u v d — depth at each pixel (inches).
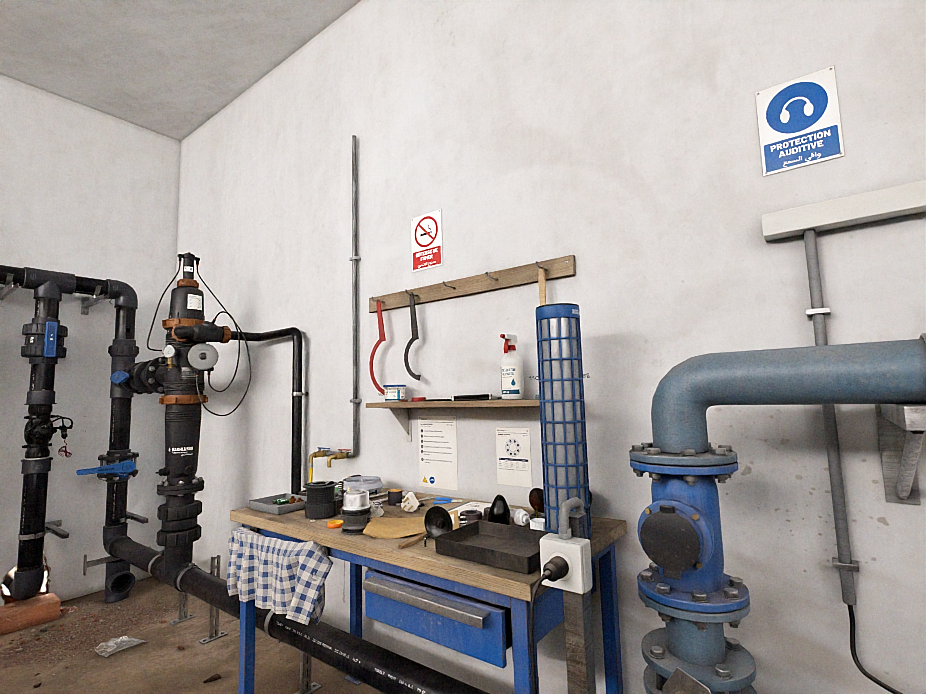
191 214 141.70
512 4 74.97
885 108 46.60
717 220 55.02
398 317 85.68
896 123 46.03
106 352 129.73
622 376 60.46
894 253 45.47
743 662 38.27
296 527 59.47
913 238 44.73
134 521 131.48
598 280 63.27
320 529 57.97
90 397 126.07
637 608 57.46
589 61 66.23
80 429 123.81
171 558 96.55
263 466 109.02
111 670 86.73
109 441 122.17
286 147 112.30
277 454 105.93
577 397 52.23
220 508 119.56
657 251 58.88
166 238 144.26
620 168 62.48
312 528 58.52
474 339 75.03
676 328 56.93
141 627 103.10
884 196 44.39
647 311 59.12
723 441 53.12
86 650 94.06
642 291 59.66
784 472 49.54
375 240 90.88
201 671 85.59
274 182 114.50
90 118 131.48
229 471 118.11
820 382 34.54
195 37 107.37
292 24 104.44
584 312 64.16
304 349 102.44
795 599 48.26
